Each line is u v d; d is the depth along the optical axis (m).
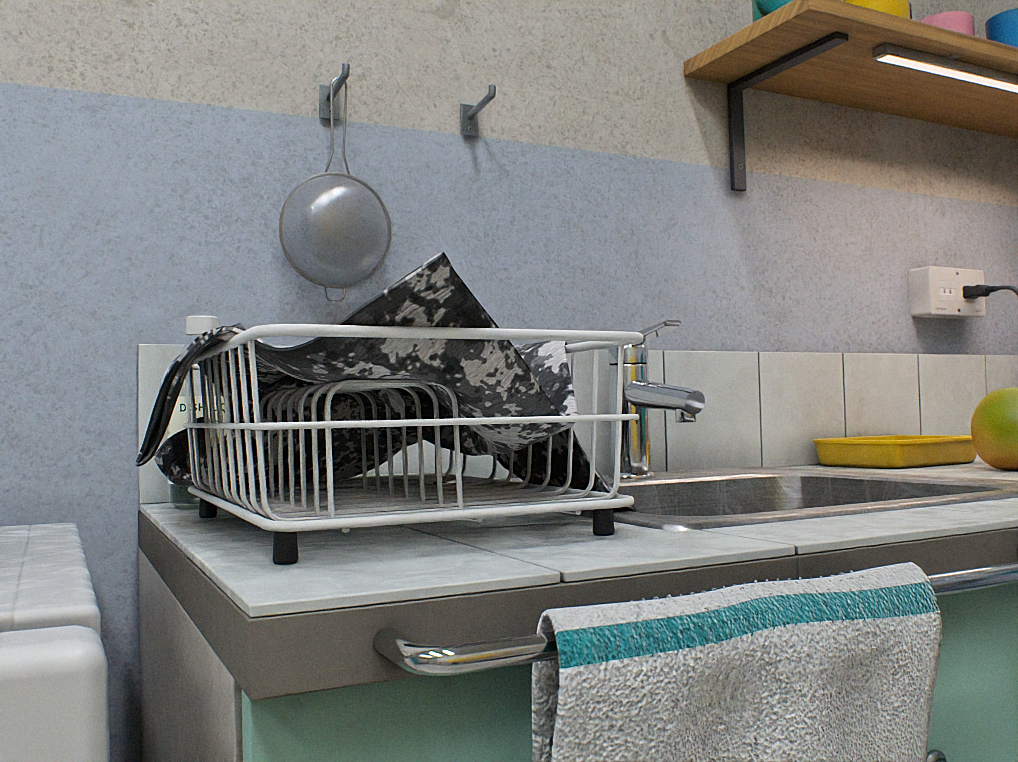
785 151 1.252
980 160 1.434
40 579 0.513
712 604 0.425
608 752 0.385
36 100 0.848
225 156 0.923
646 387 0.993
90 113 0.869
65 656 0.377
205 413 0.653
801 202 1.261
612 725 0.385
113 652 0.856
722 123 1.206
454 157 1.034
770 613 0.433
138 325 0.880
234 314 0.920
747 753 0.419
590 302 1.104
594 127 1.118
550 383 0.640
